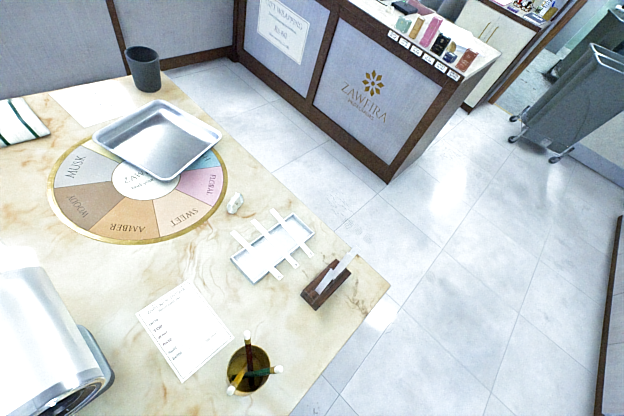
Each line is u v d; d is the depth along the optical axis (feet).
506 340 5.736
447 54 5.032
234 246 2.094
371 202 6.912
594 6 16.087
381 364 4.853
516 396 5.154
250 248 2.051
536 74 15.128
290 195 2.494
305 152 7.303
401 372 4.864
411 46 5.240
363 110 6.732
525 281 6.754
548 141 9.730
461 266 6.511
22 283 1.029
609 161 10.245
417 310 5.600
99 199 2.029
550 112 9.244
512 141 10.269
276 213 2.277
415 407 4.618
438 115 5.692
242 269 1.951
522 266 7.005
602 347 6.194
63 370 0.935
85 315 1.630
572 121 9.142
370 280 2.225
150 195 2.148
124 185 2.139
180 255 1.956
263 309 1.897
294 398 1.660
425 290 5.905
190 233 2.063
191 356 1.645
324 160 7.316
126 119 2.387
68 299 1.653
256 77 8.608
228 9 7.540
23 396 0.867
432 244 6.659
